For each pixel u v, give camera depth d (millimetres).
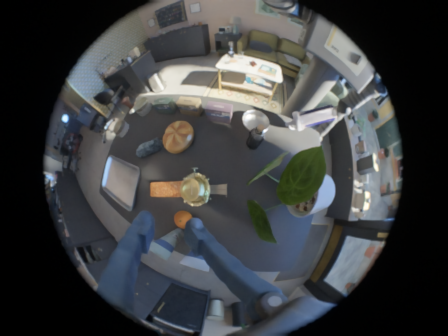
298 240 254
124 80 1352
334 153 1041
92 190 1085
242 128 337
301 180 147
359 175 598
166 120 354
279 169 307
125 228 973
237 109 355
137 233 63
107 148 1250
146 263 862
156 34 925
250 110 353
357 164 610
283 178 180
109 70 715
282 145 323
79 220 454
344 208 659
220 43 1417
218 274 61
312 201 188
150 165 319
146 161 322
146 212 91
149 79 1091
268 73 912
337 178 914
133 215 282
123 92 1527
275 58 1084
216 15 657
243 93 1342
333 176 1022
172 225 278
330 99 733
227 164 314
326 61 137
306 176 141
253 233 270
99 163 1196
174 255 920
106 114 1346
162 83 1317
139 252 52
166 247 175
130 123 365
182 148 298
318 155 132
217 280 837
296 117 266
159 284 597
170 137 294
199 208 289
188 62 1642
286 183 170
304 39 116
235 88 1369
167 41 1148
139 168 318
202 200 254
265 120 325
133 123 363
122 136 343
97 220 875
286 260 239
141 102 324
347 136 775
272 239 196
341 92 593
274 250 253
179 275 846
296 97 436
